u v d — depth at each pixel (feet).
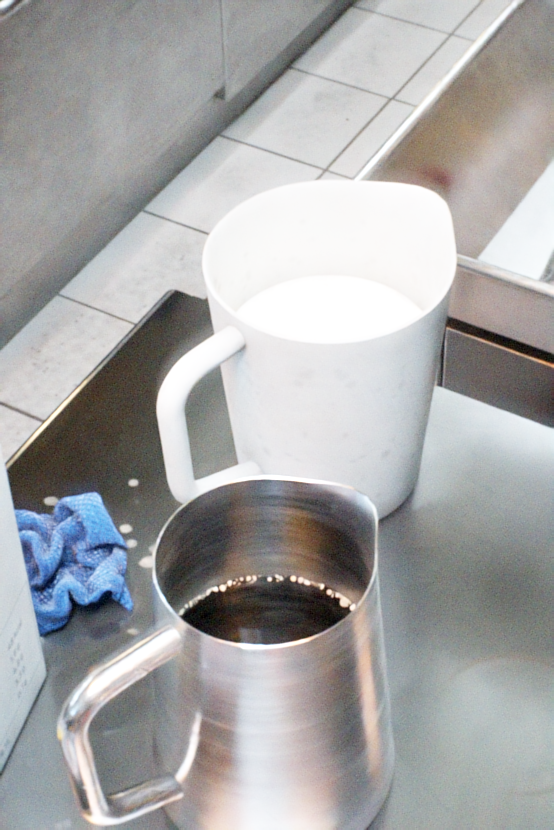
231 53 8.108
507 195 3.947
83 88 6.962
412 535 2.930
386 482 2.873
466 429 3.108
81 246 7.977
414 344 2.641
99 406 3.171
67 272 7.947
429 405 2.857
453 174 3.847
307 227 2.902
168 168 8.457
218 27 7.784
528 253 3.840
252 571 2.539
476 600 2.825
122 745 2.636
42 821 2.541
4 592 2.463
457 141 3.883
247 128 8.854
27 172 6.814
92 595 2.776
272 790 2.353
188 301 3.377
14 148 6.673
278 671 2.193
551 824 2.519
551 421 3.762
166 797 2.424
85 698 2.171
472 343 3.735
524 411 3.786
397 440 2.803
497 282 3.428
